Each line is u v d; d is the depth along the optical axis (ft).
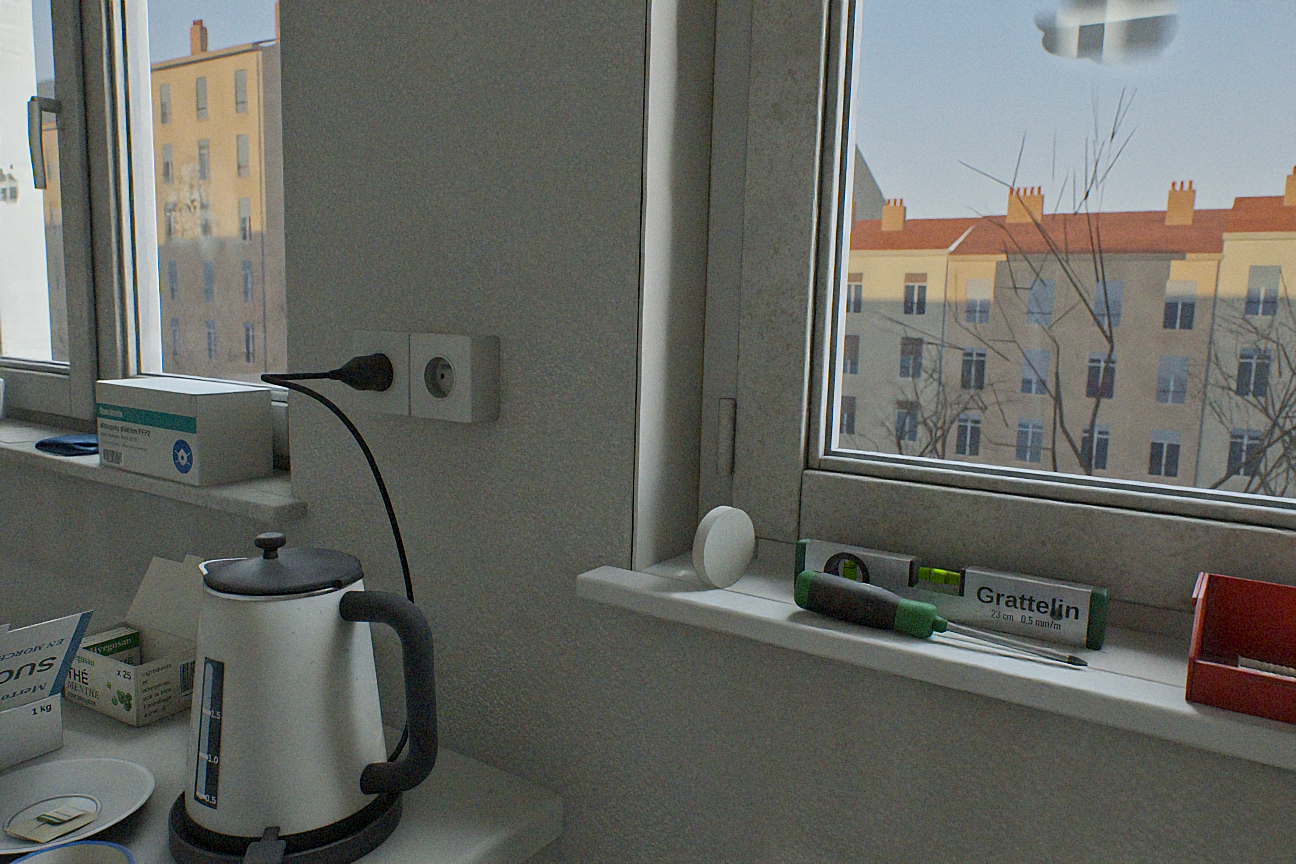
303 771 2.320
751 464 2.772
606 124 2.618
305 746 2.321
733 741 2.582
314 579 2.348
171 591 3.444
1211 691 1.844
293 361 3.483
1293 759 1.740
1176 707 1.852
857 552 2.439
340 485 3.402
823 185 2.601
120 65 4.512
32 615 4.869
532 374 2.853
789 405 2.686
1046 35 2.292
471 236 2.936
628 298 2.633
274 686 2.291
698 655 2.619
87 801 2.601
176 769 2.829
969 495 2.431
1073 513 2.296
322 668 2.343
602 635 2.800
